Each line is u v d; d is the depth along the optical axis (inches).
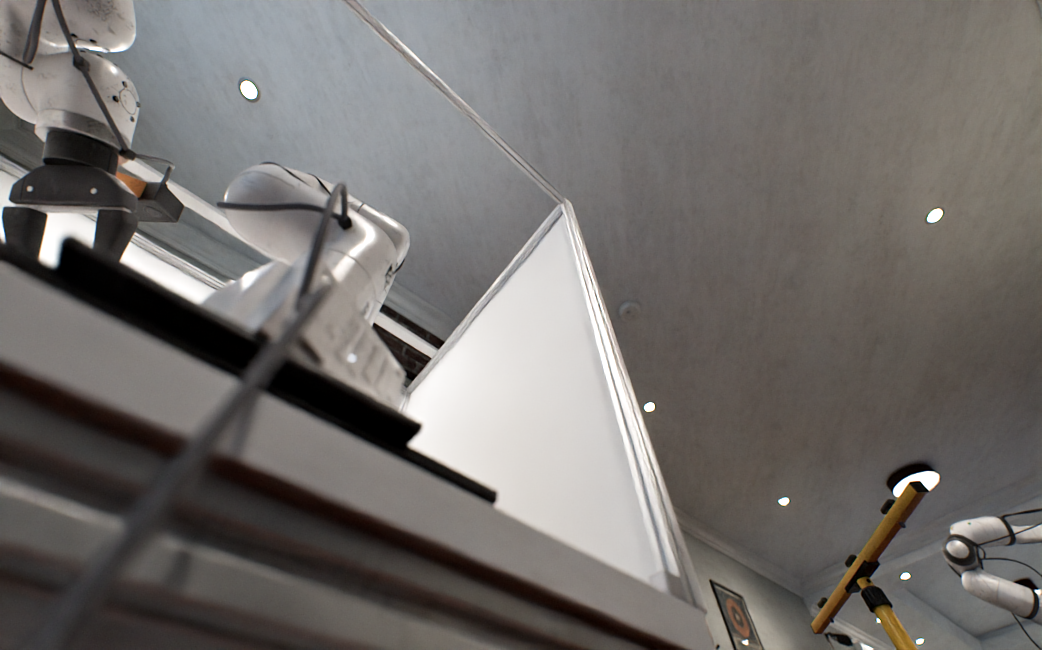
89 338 5.99
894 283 91.09
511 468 25.11
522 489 23.01
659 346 100.65
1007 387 108.63
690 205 81.15
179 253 81.53
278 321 8.23
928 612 173.61
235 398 4.64
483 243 85.47
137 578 5.07
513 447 26.21
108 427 5.82
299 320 5.93
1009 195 80.28
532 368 29.78
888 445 121.35
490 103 71.12
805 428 117.17
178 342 7.29
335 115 72.17
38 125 17.58
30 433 5.24
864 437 119.36
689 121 72.78
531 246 44.54
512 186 78.97
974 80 69.42
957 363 103.96
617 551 15.72
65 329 5.86
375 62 67.83
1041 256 87.55
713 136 74.16
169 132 73.74
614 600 9.87
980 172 77.85
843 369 104.94
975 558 66.68
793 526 145.35
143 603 5.24
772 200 80.67
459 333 50.88
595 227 83.59
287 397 8.02
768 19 64.77
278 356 5.35
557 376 26.23
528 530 9.40
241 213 14.89
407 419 8.93
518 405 28.61
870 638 181.17
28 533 4.72
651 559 14.39
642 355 102.21
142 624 5.59
